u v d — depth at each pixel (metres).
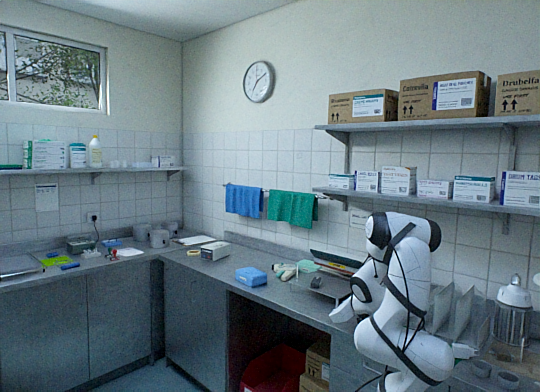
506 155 1.613
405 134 1.927
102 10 2.615
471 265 1.738
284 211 2.457
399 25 1.918
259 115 2.688
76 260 2.406
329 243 2.311
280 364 2.474
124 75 2.968
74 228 2.781
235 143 2.894
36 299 2.083
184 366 2.477
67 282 2.199
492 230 1.669
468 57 1.698
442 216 1.819
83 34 2.714
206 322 2.263
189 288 2.377
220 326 2.163
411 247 0.945
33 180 2.552
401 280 0.937
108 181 2.943
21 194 2.506
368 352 0.962
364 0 2.049
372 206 2.087
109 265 2.355
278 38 2.515
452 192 1.655
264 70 2.597
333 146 2.248
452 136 1.765
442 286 1.821
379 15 1.992
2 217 2.437
